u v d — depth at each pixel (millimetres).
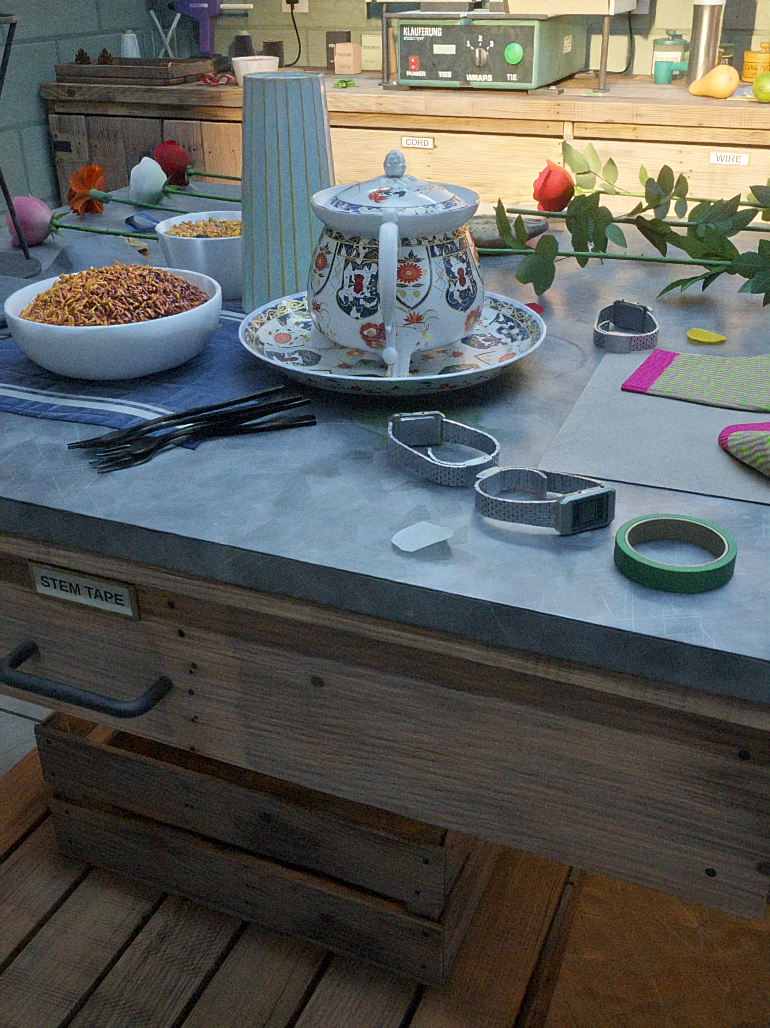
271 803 1088
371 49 2936
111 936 1182
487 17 2319
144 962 1150
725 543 551
